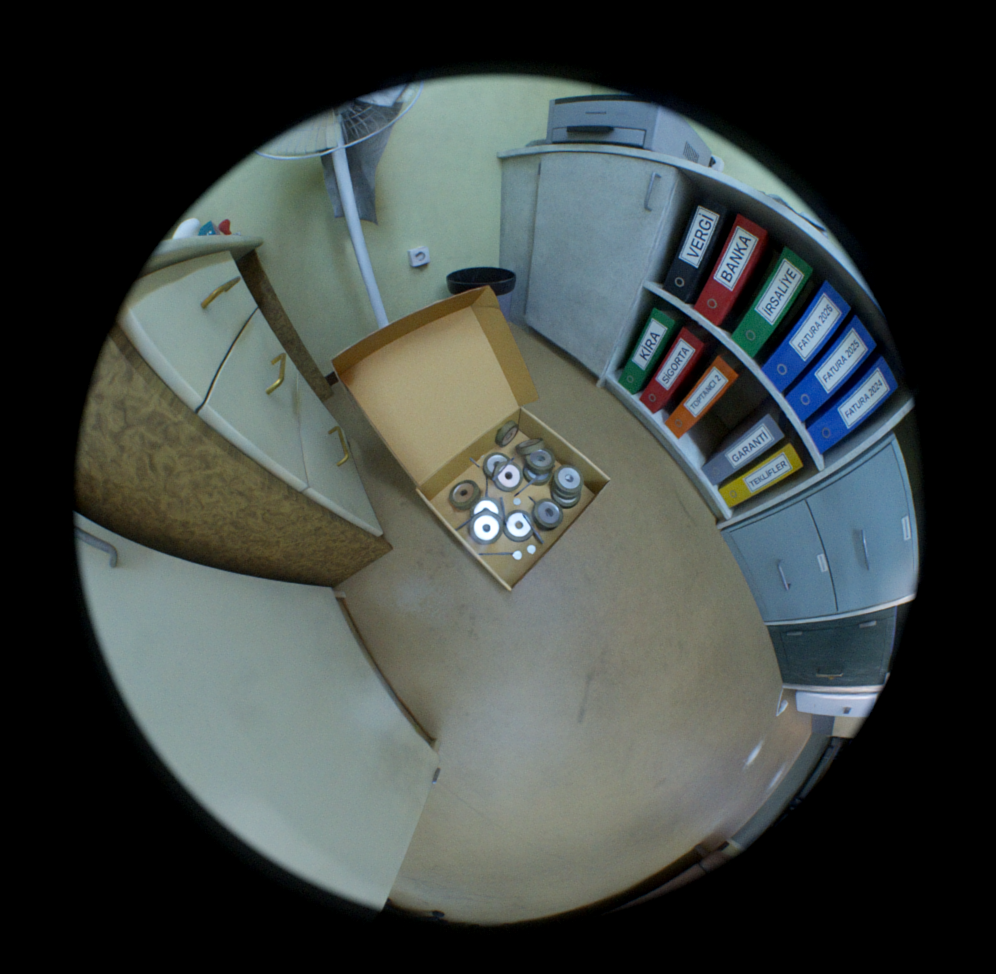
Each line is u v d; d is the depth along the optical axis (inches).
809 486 9.98
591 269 18.23
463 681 18.12
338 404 29.93
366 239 15.26
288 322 16.70
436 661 18.75
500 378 21.99
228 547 7.42
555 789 12.64
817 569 9.36
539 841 8.02
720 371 15.31
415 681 17.84
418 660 18.68
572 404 29.96
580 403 30.11
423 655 18.90
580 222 13.69
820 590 8.70
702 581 21.42
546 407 29.55
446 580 21.66
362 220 12.34
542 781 13.28
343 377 14.15
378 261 19.28
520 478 24.51
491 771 13.97
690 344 16.40
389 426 17.69
